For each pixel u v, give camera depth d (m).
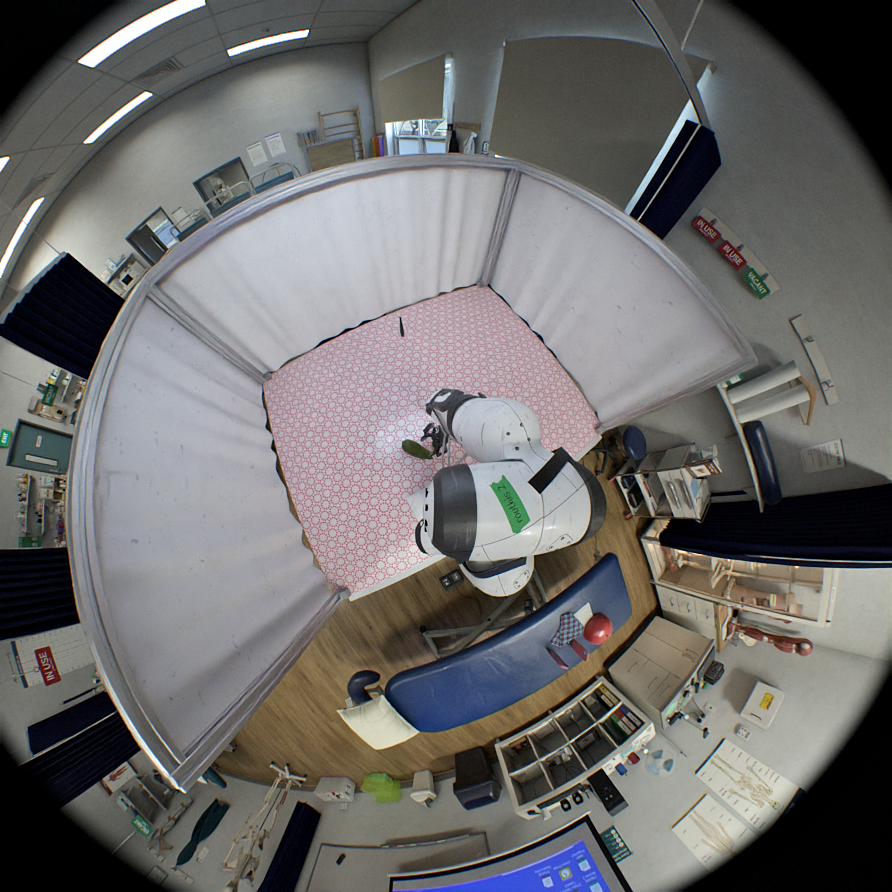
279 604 0.433
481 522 0.158
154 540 0.205
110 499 0.141
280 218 0.427
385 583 0.731
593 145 0.452
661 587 1.128
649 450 1.442
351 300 0.937
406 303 1.144
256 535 0.520
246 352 0.819
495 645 0.791
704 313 0.281
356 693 0.785
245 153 1.161
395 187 0.508
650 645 0.835
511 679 0.698
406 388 0.984
